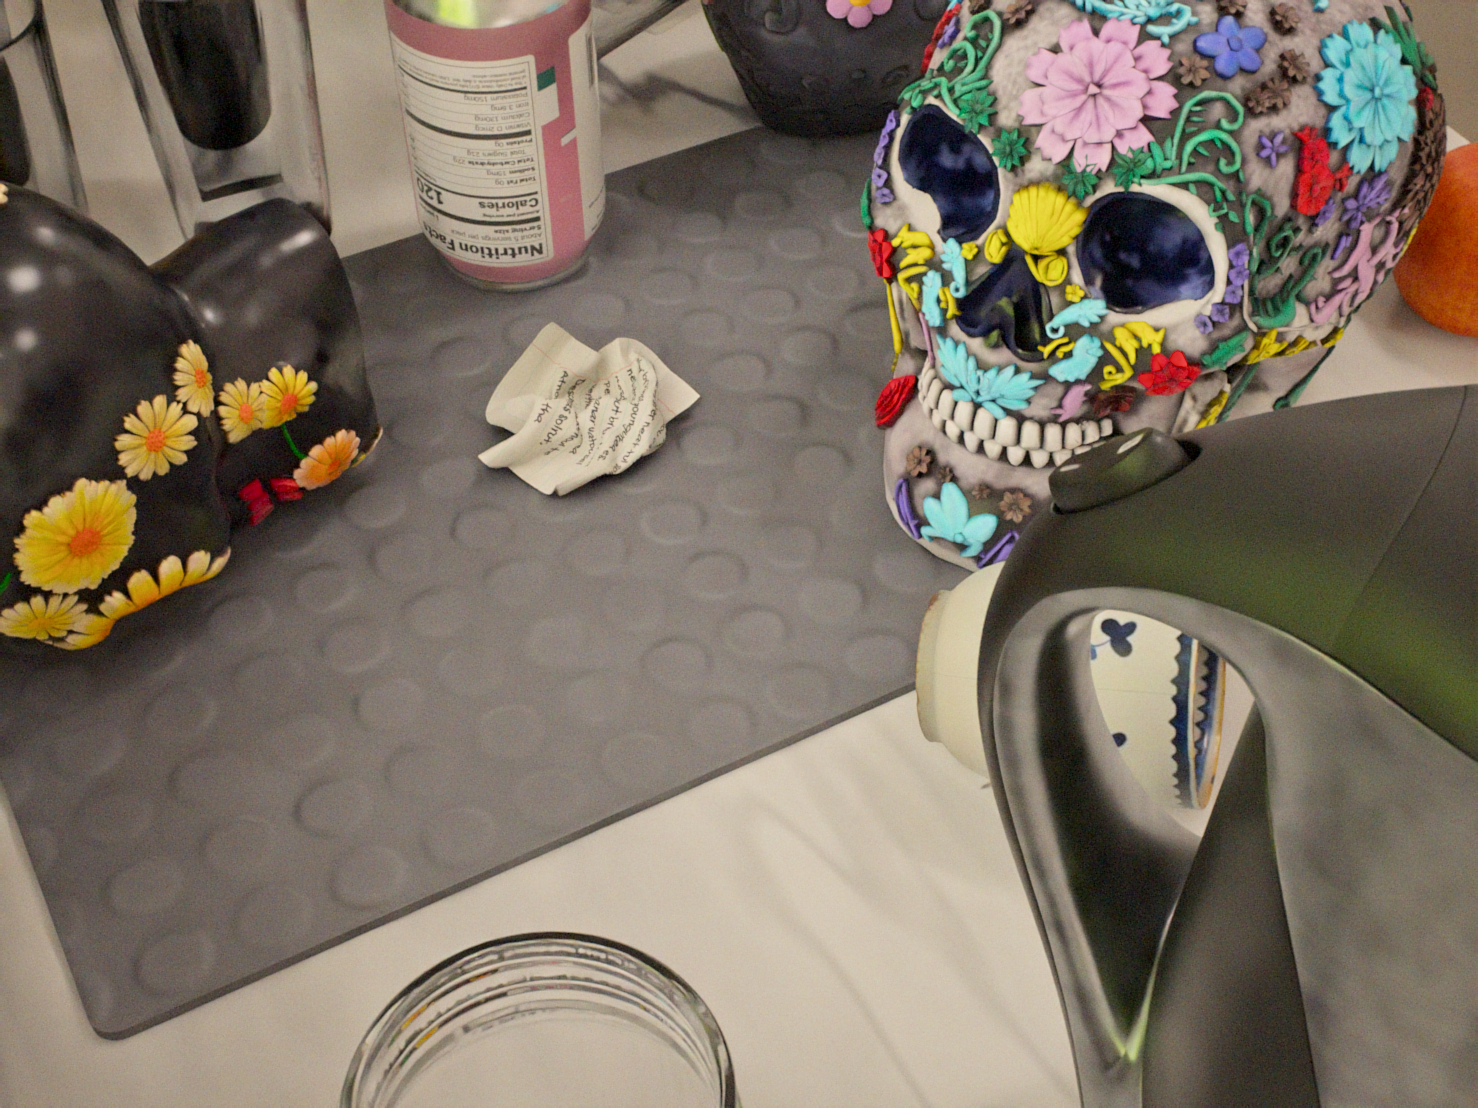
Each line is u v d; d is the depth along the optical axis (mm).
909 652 559
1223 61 499
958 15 547
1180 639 476
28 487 488
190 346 518
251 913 498
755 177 722
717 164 728
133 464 507
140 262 519
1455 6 1837
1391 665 284
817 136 735
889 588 576
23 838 515
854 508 600
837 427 626
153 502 526
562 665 556
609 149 742
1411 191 542
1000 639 361
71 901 501
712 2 689
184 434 514
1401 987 302
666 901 505
